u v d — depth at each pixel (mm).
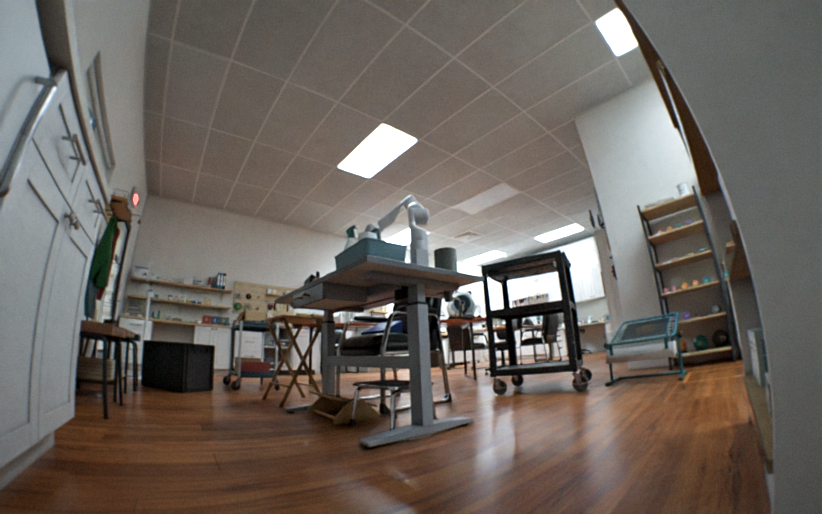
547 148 4319
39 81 328
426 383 1339
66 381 668
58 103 418
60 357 629
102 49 1407
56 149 466
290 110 3444
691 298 2375
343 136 3986
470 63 2927
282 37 2503
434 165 4735
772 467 232
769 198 292
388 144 4192
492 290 9795
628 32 2371
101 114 1890
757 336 583
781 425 233
